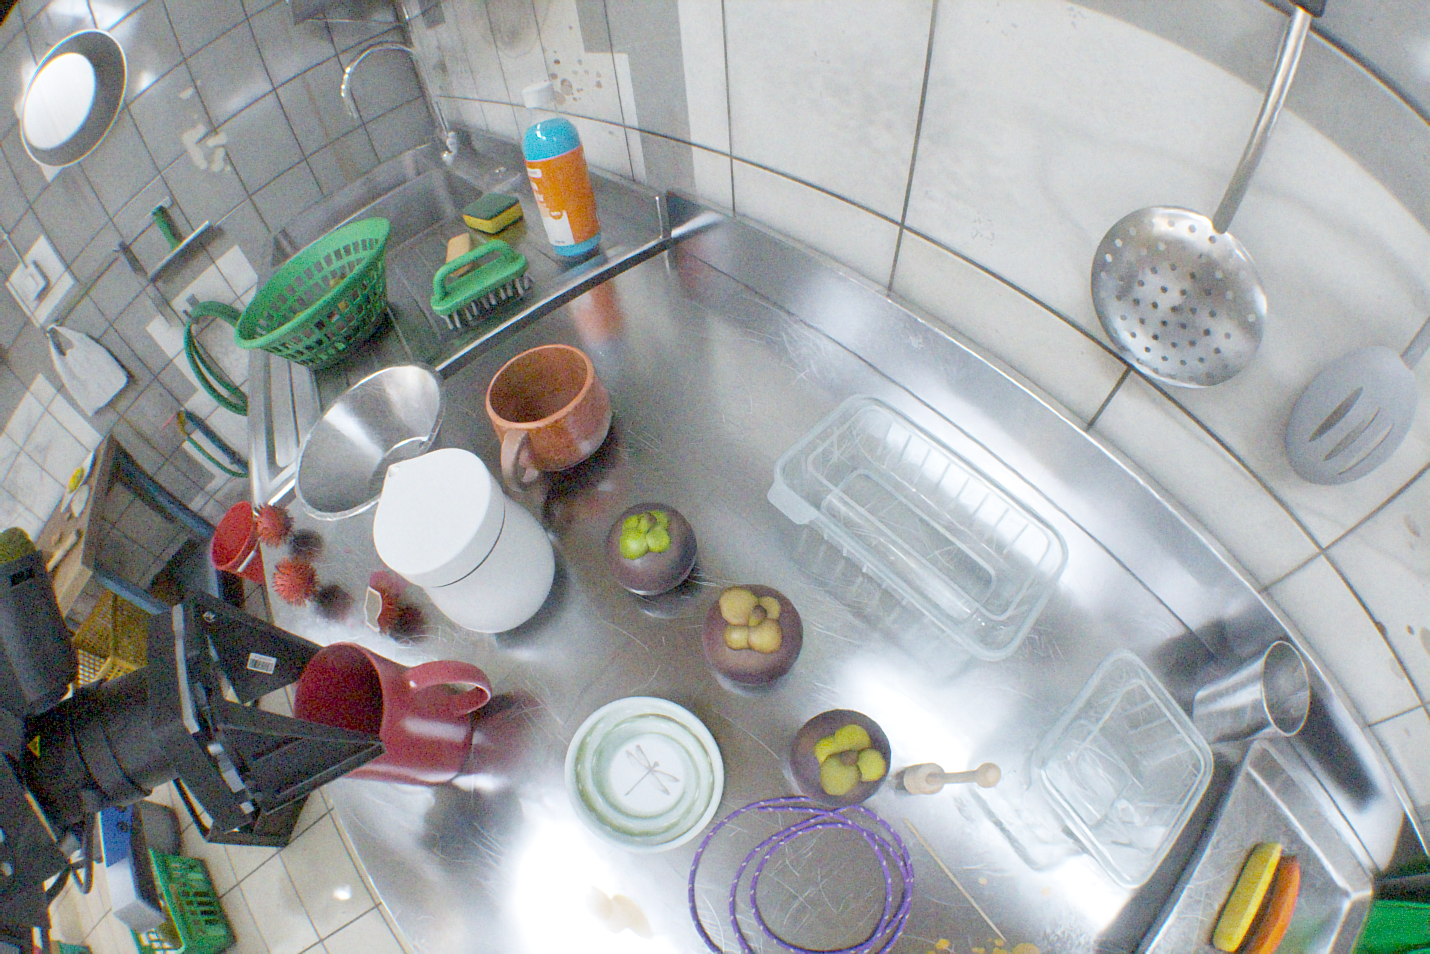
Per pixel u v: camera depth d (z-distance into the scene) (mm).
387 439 419
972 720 286
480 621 288
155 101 386
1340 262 104
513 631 332
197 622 150
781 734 291
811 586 343
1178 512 268
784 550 359
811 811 260
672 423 425
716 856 252
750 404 432
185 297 801
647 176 548
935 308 371
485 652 324
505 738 291
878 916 225
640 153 524
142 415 830
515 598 292
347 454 388
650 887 241
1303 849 163
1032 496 372
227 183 725
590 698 307
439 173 889
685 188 511
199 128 552
